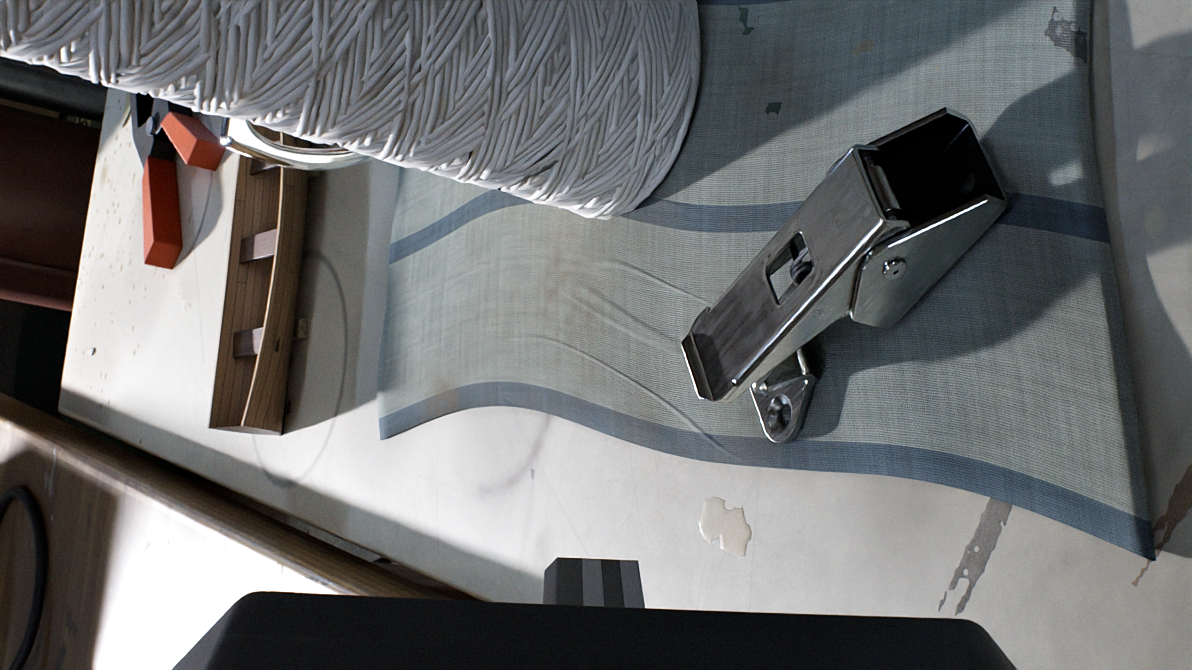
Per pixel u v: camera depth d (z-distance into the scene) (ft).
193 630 1.820
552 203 1.357
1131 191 0.986
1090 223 1.002
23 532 2.335
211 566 1.803
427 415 1.594
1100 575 0.967
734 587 1.223
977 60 1.094
